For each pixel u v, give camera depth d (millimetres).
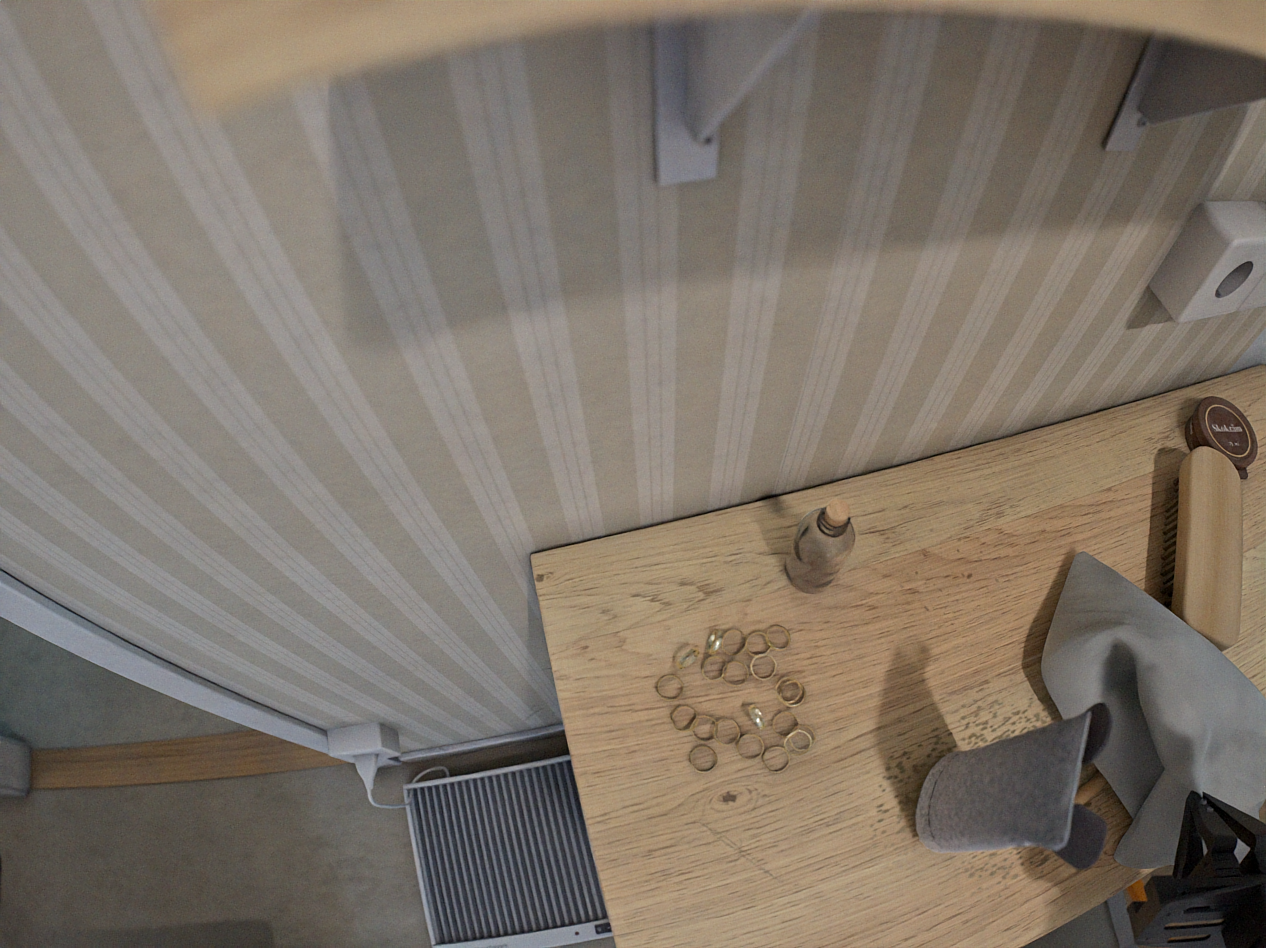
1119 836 372
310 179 216
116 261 212
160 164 188
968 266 347
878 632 468
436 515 435
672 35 202
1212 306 375
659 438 422
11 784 975
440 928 911
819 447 484
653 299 317
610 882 386
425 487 404
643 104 227
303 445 340
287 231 231
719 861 392
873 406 453
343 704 761
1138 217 336
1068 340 442
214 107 58
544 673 814
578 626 479
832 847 392
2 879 905
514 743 1129
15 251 188
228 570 430
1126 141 276
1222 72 199
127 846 994
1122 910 893
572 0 60
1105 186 309
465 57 195
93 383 257
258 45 54
